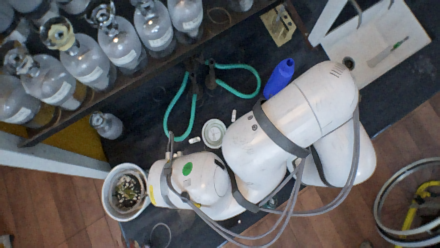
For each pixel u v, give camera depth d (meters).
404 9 0.971
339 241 1.498
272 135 0.267
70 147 0.603
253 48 0.882
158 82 0.846
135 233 0.737
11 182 1.541
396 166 1.607
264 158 0.279
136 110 0.823
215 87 0.836
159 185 0.346
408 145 1.640
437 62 0.883
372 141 1.642
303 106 0.262
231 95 0.841
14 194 1.526
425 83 0.863
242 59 0.872
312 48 0.870
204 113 0.825
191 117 0.785
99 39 0.501
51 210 1.508
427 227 1.072
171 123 0.815
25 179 1.547
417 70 0.874
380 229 1.360
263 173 0.293
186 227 0.743
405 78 0.866
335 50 1.107
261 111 0.275
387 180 1.534
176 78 0.851
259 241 1.490
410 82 0.863
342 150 0.323
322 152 0.349
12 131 0.432
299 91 0.269
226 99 0.837
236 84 0.850
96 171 0.682
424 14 0.927
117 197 0.687
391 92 0.854
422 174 1.598
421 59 0.884
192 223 0.746
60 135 0.582
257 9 0.524
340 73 0.253
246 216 0.754
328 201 1.550
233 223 0.724
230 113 0.826
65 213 1.506
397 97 0.850
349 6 0.929
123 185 0.694
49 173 1.557
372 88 0.856
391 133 1.656
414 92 0.855
